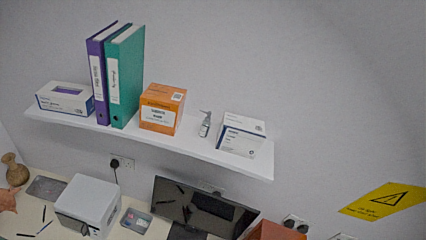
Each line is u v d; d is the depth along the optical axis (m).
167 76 0.678
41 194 1.411
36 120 1.099
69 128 1.072
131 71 0.597
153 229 1.295
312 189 0.808
